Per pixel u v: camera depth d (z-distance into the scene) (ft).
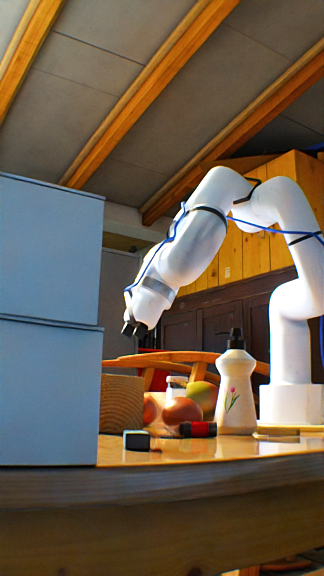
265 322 9.459
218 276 10.897
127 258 7.860
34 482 1.120
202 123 9.972
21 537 1.218
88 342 1.274
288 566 4.843
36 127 9.654
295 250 2.933
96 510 1.349
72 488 1.166
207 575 1.496
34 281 1.209
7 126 9.529
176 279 2.794
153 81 8.353
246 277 10.090
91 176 11.350
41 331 1.208
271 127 10.206
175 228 2.939
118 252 7.789
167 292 2.870
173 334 12.075
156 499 1.287
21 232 1.215
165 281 2.868
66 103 9.127
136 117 9.103
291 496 1.755
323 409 2.909
